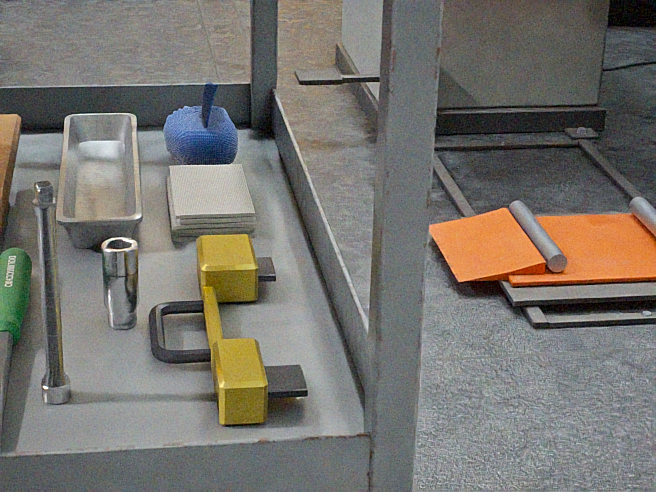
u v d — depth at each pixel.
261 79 1.356
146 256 1.077
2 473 0.725
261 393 0.831
